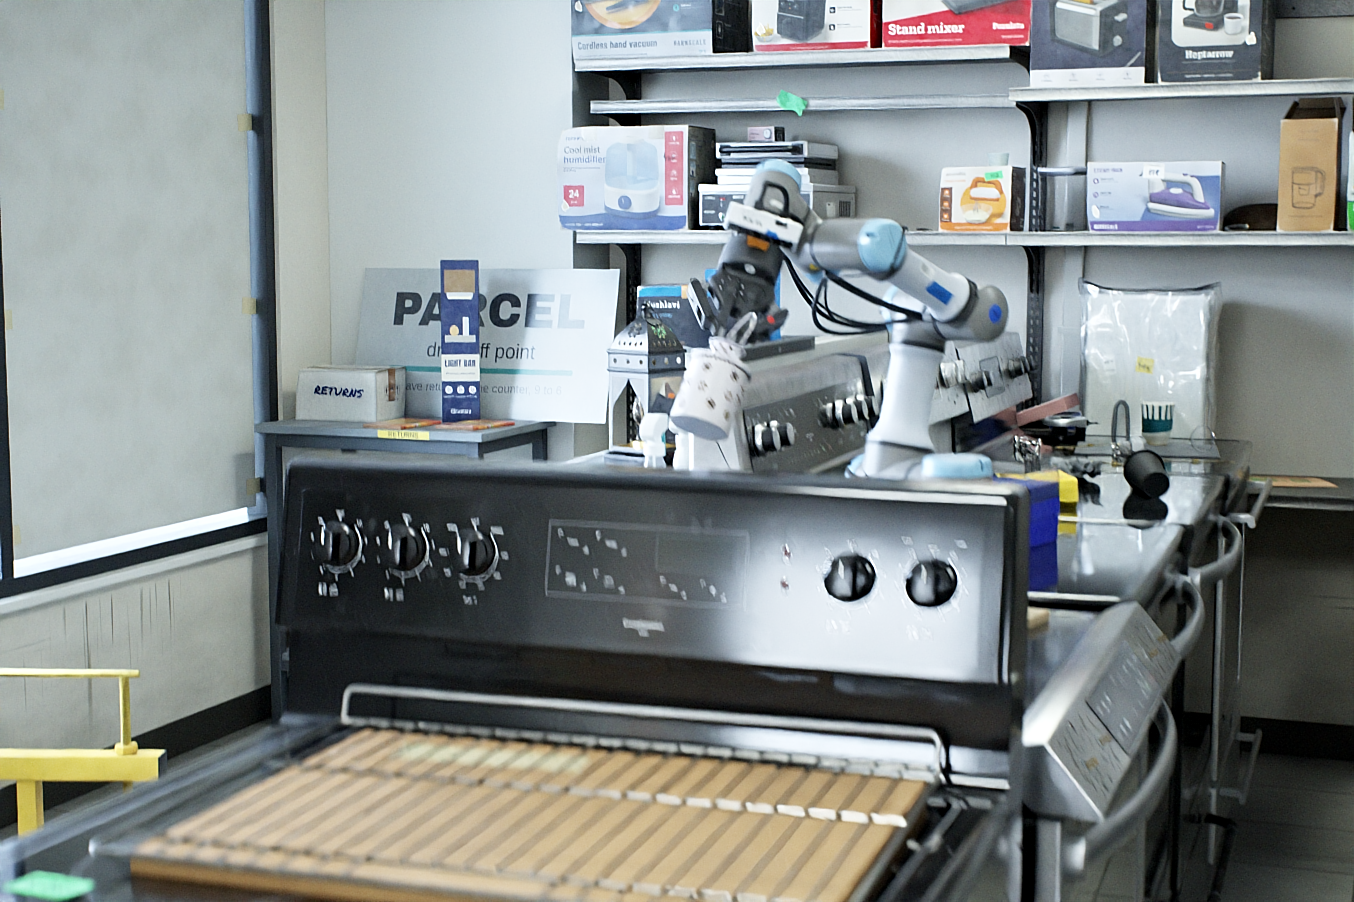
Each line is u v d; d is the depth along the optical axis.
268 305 5.637
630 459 4.321
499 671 1.922
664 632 1.824
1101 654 2.246
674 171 5.328
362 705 1.976
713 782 1.718
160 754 3.966
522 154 5.639
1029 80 5.359
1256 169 5.166
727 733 1.839
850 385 3.438
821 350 3.871
